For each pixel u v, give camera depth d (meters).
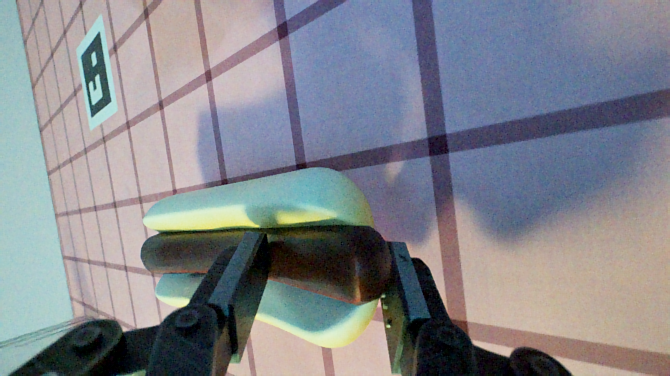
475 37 0.099
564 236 0.091
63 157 0.423
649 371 0.083
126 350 0.068
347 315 0.091
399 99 0.117
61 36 0.362
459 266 0.111
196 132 0.207
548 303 0.095
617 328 0.086
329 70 0.135
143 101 0.251
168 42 0.215
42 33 0.410
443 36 0.105
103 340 0.064
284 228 0.113
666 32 0.074
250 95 0.169
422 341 0.069
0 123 0.457
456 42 0.102
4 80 0.463
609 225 0.084
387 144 0.122
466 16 0.100
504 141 0.097
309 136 0.147
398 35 0.114
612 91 0.081
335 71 0.133
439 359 0.065
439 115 0.109
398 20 0.113
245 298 0.087
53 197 0.489
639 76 0.077
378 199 0.128
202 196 0.142
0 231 0.449
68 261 0.481
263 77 0.161
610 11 0.079
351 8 0.125
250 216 0.119
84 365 0.059
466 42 0.100
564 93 0.087
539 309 0.097
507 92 0.095
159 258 0.157
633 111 0.079
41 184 0.487
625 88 0.079
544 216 0.093
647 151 0.078
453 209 0.110
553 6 0.086
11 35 0.472
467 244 0.108
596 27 0.081
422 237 0.118
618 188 0.082
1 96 0.459
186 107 0.211
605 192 0.084
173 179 0.236
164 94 0.228
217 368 0.073
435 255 0.116
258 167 0.172
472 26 0.099
